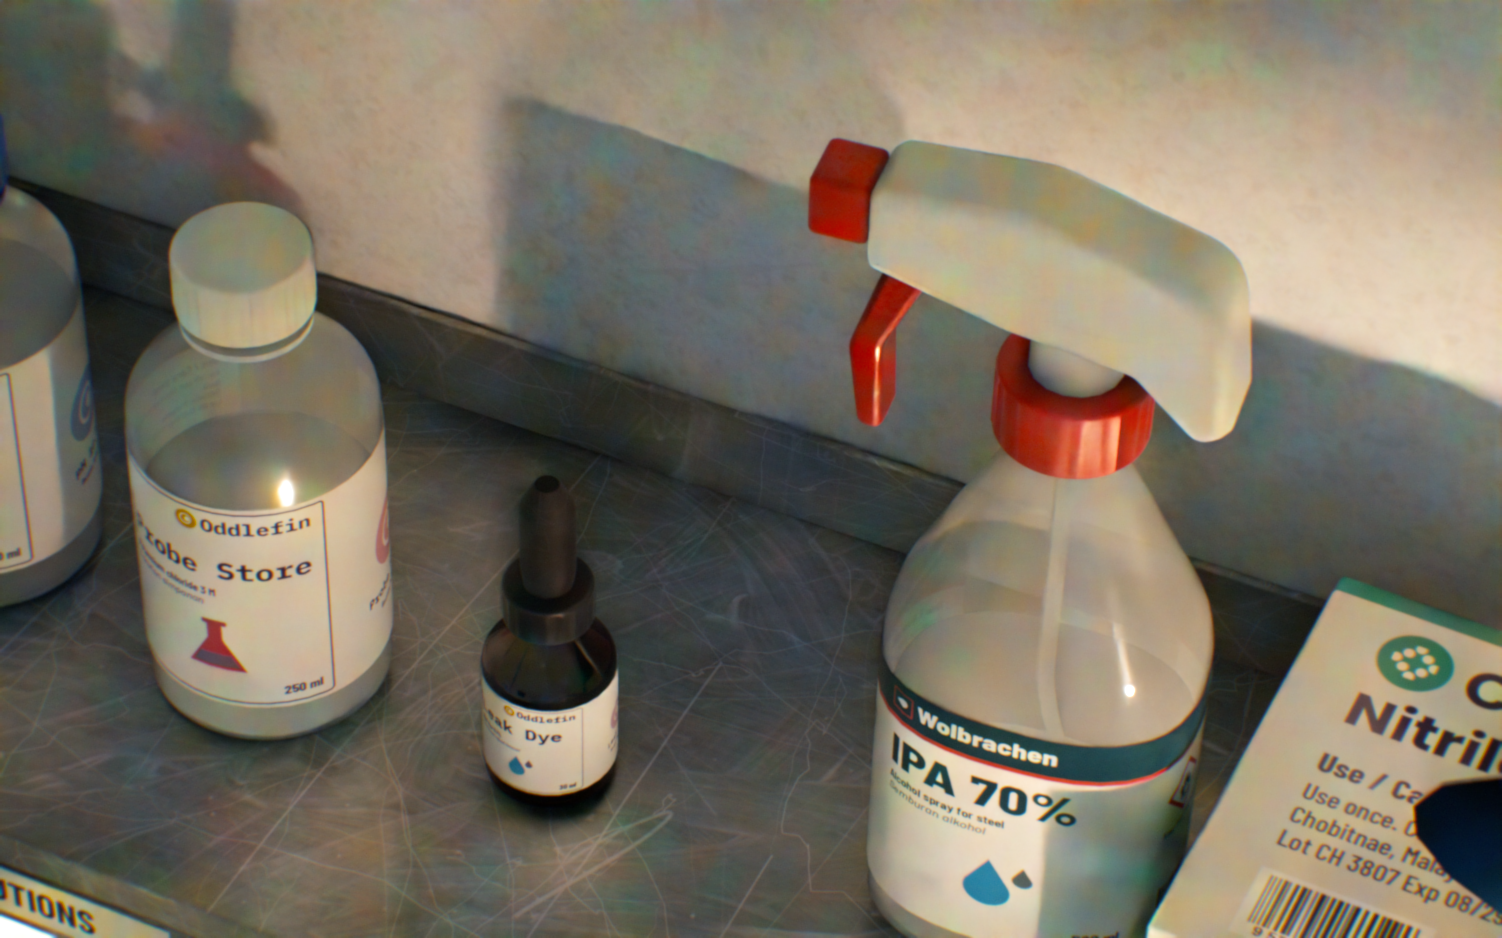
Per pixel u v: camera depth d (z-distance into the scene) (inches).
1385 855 37.86
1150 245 35.01
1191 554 42.73
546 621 40.00
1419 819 40.26
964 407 42.74
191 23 43.85
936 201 35.09
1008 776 38.20
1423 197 38.58
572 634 40.23
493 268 44.31
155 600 41.36
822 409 43.61
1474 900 37.49
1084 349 35.48
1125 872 38.95
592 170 42.79
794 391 43.61
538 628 40.09
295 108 44.01
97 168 45.90
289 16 43.19
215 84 44.28
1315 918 37.31
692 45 41.14
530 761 41.06
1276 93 38.53
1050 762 37.92
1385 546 41.54
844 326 42.72
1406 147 38.30
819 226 35.75
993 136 40.29
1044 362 35.87
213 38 43.85
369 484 40.56
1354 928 37.23
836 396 43.40
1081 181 35.27
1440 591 41.62
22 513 42.48
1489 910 37.41
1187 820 39.56
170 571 40.75
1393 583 41.82
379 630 41.99
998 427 36.47
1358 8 37.53
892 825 39.53
